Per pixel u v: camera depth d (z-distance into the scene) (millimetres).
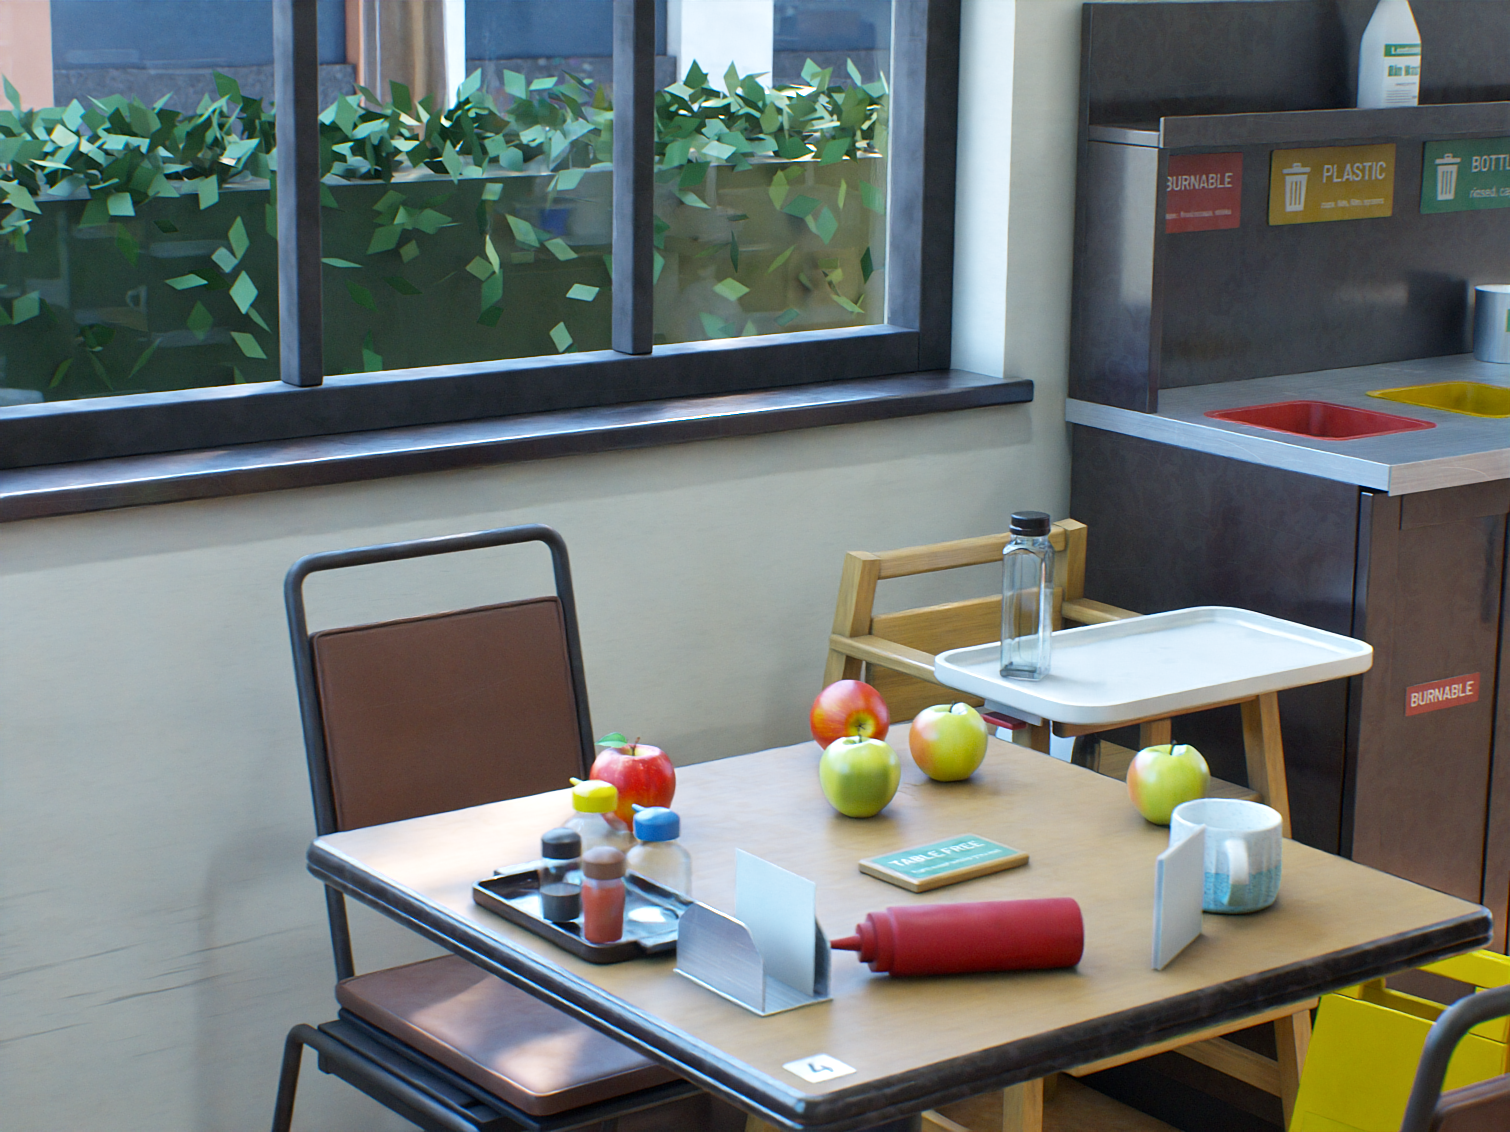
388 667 3190
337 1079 3470
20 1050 3223
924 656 3480
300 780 3368
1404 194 4217
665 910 2552
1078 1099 4038
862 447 3761
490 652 3264
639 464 3564
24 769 3166
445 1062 2949
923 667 3444
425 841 2740
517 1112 2870
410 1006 3042
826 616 3777
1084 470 3925
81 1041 3265
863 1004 2359
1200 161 3969
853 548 3783
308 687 3135
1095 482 3911
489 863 2682
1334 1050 2979
